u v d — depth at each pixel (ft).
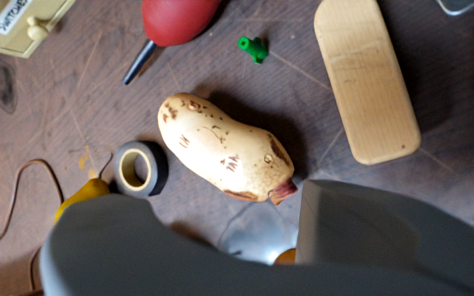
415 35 0.777
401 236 0.258
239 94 0.997
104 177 1.288
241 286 0.169
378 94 0.708
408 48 0.787
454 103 0.757
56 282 0.169
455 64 0.747
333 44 0.737
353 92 0.729
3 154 1.602
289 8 0.904
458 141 0.761
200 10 0.888
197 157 0.840
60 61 1.340
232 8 0.978
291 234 0.969
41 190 1.483
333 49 0.739
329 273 0.184
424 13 0.763
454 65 0.748
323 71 0.882
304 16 0.888
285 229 0.976
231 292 0.165
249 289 0.167
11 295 1.709
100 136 1.275
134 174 1.211
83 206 0.312
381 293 0.169
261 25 0.944
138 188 1.136
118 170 1.170
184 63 1.072
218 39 1.009
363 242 0.316
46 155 1.440
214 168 0.828
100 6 1.212
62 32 1.319
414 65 0.786
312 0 0.874
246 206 1.026
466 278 0.183
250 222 1.025
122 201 0.316
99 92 1.254
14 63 1.488
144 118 1.169
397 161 0.825
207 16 0.921
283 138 0.950
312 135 0.912
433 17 0.756
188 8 0.873
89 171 1.323
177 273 0.177
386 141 0.710
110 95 1.230
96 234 0.224
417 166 0.806
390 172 0.835
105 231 0.228
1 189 1.643
